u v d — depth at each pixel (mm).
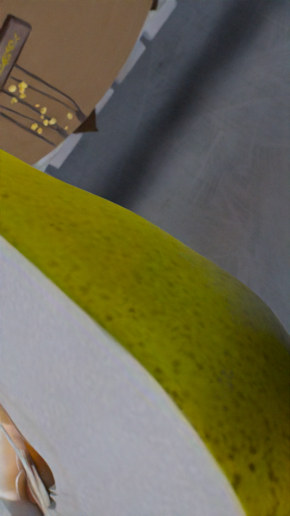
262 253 845
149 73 918
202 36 904
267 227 847
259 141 864
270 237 844
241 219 857
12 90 510
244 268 849
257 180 858
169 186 890
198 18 908
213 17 903
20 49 487
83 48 553
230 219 861
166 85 909
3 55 477
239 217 859
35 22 488
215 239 864
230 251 856
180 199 884
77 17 523
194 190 880
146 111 913
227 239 859
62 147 761
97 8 535
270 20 880
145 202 897
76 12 518
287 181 847
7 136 545
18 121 543
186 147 890
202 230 870
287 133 855
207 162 880
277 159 854
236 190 864
